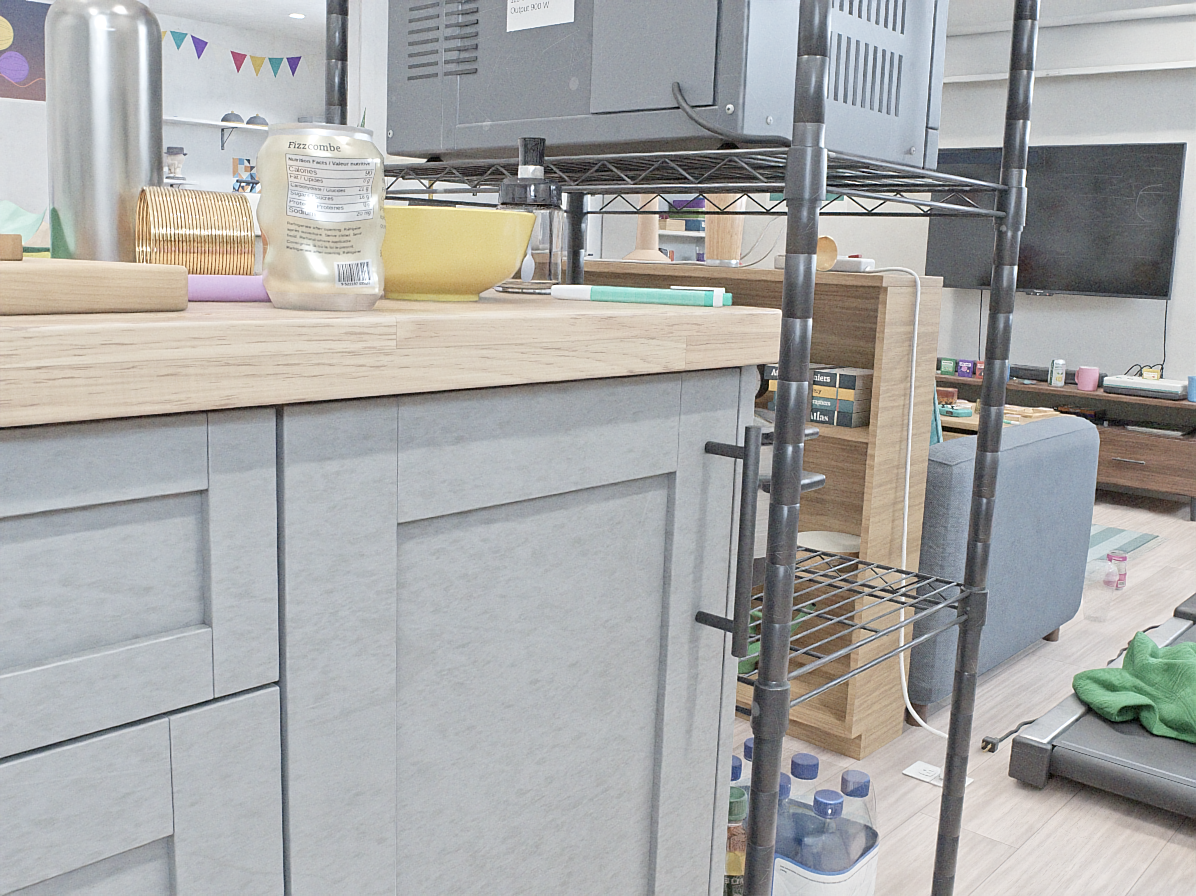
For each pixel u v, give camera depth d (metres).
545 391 0.679
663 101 0.971
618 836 0.810
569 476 0.706
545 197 0.901
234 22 7.809
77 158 0.704
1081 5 4.850
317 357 0.532
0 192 3.604
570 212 1.570
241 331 0.500
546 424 0.684
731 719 0.887
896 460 2.086
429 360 0.583
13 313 0.475
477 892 0.707
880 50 1.071
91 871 0.510
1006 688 2.555
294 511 0.558
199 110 7.877
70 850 0.493
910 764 2.146
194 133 7.874
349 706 0.600
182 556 0.524
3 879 0.472
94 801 0.499
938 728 2.320
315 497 0.566
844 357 2.283
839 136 1.036
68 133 0.702
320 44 8.523
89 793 0.496
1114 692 2.196
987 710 2.423
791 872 1.216
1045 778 2.011
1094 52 4.674
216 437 0.520
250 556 0.542
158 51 0.728
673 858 0.853
